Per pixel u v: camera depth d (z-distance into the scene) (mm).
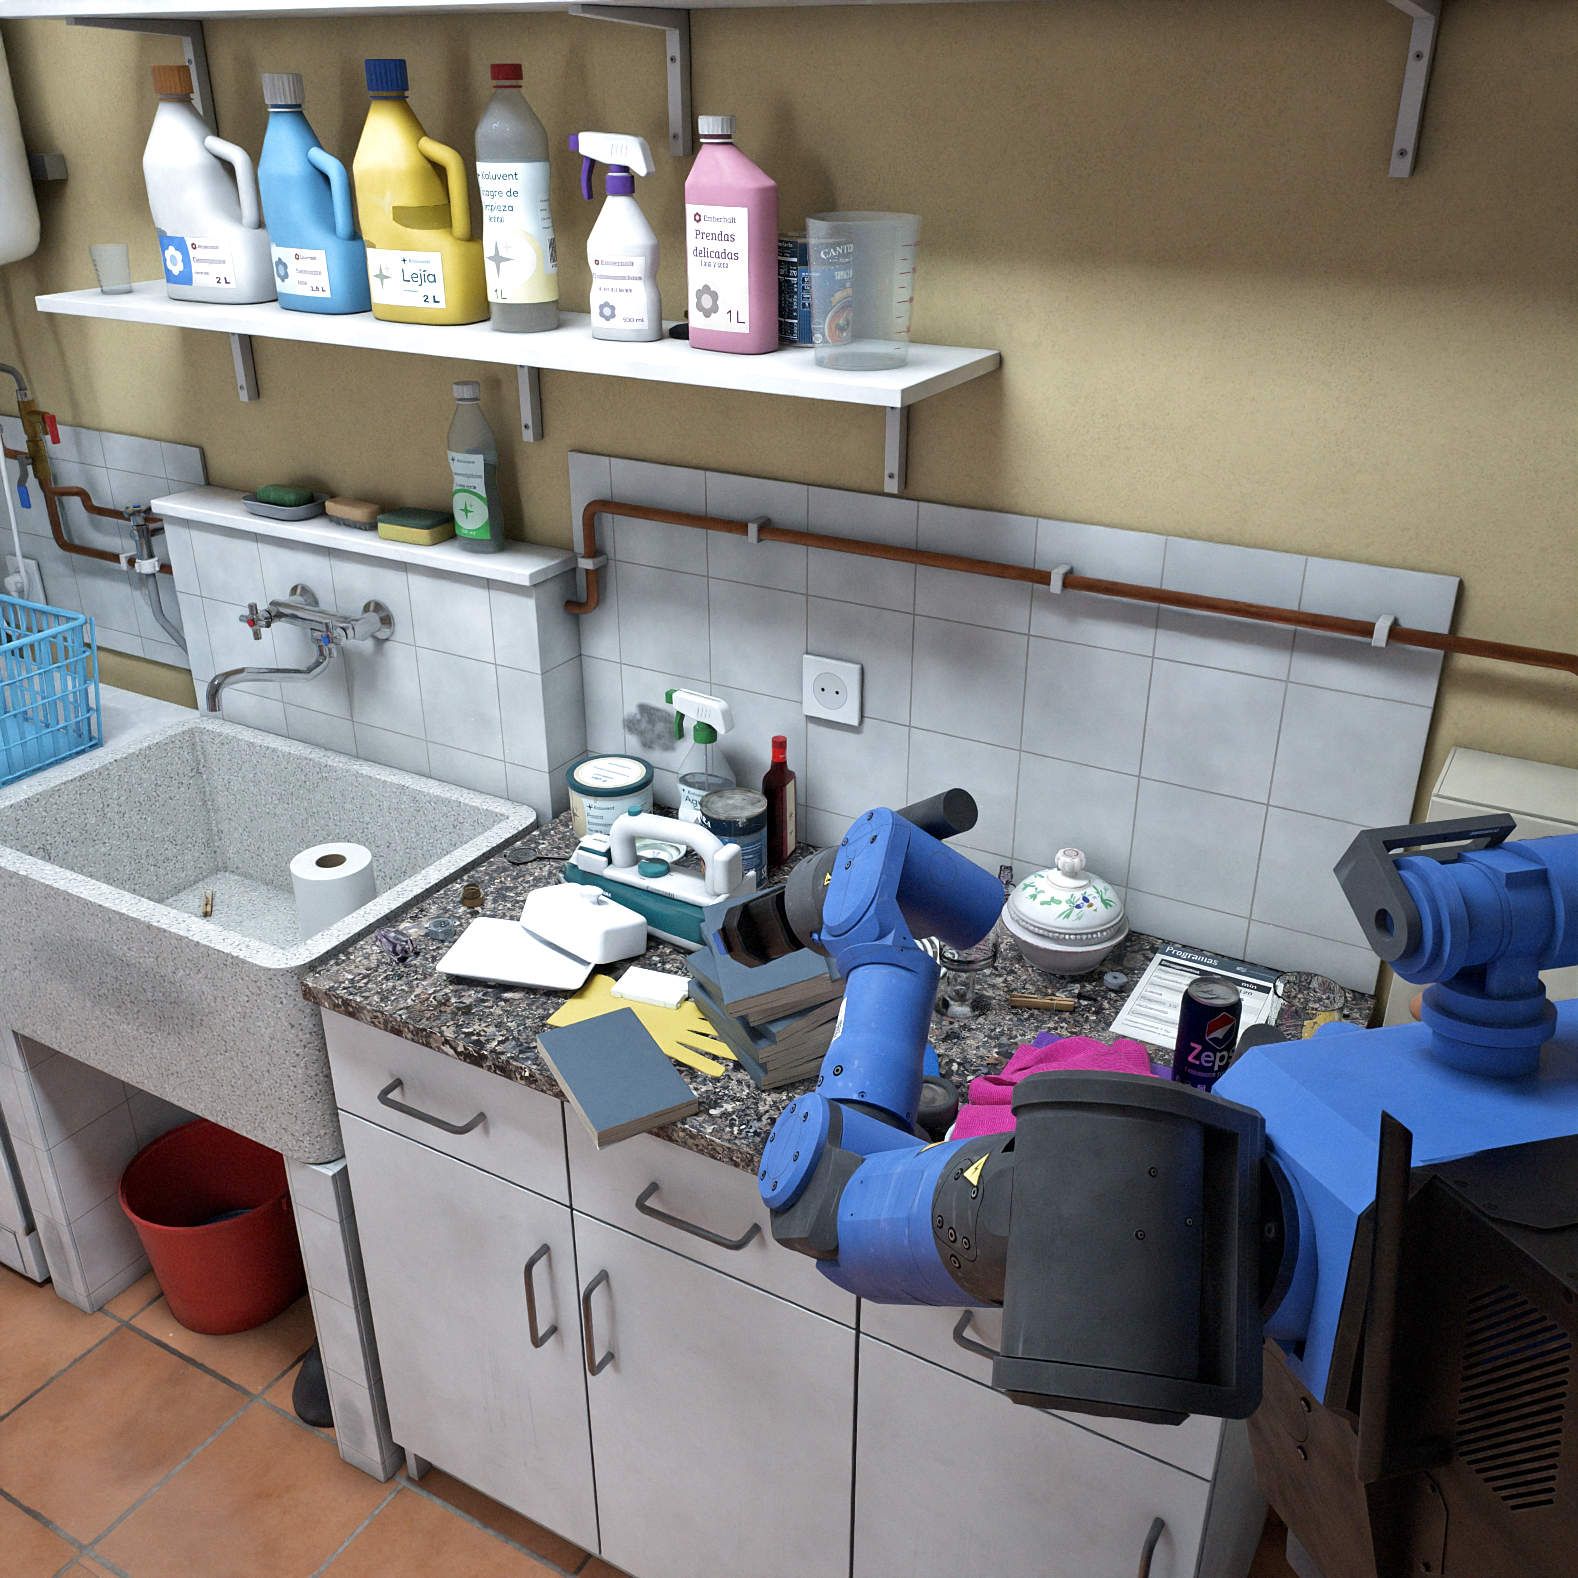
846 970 1085
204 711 2483
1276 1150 735
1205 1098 708
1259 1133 731
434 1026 1674
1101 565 1686
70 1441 2237
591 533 2006
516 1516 2120
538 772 2140
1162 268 1538
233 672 2060
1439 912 717
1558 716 1512
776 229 1597
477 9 1681
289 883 2468
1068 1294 668
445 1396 2001
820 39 1626
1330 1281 690
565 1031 1622
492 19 1821
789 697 1977
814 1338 1571
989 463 1717
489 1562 2055
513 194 1701
